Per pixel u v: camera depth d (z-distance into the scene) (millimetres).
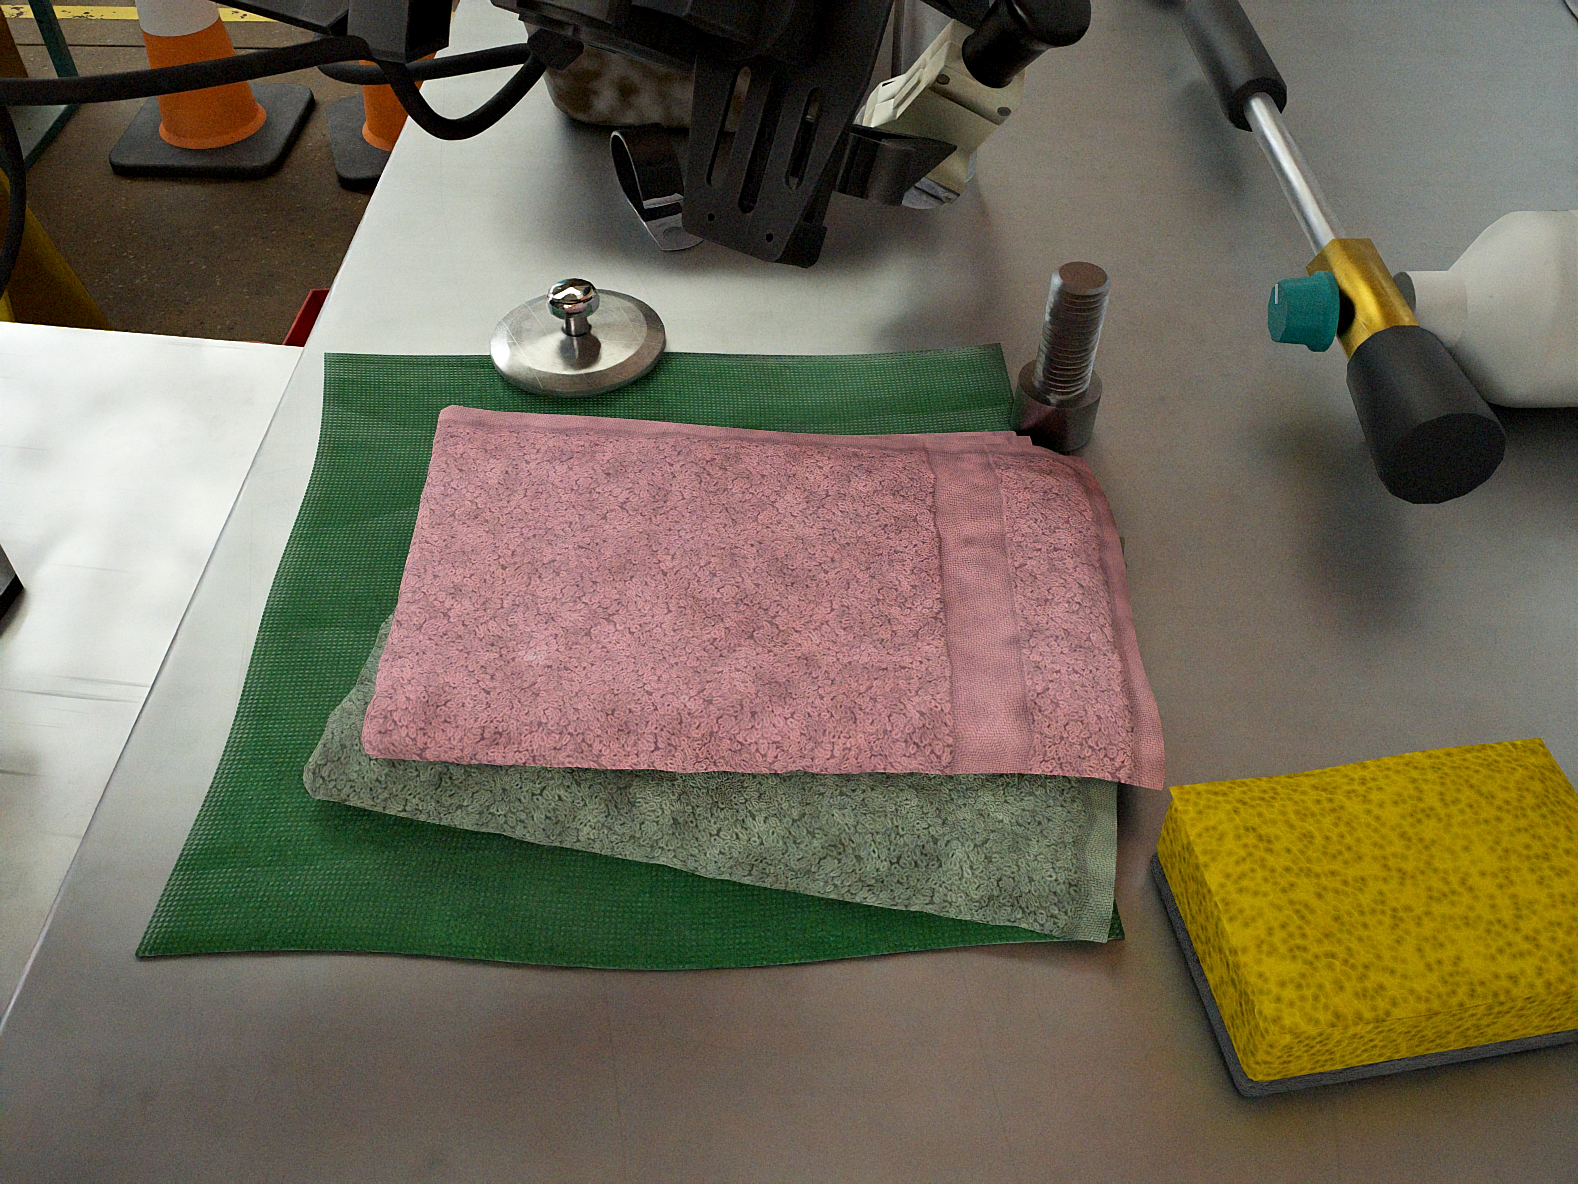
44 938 389
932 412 536
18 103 311
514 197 641
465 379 551
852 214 631
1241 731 435
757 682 409
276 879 399
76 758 601
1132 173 653
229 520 500
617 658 415
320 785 406
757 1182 343
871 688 407
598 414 536
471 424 485
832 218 629
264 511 503
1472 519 497
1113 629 430
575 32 370
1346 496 506
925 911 388
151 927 389
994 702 403
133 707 619
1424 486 468
